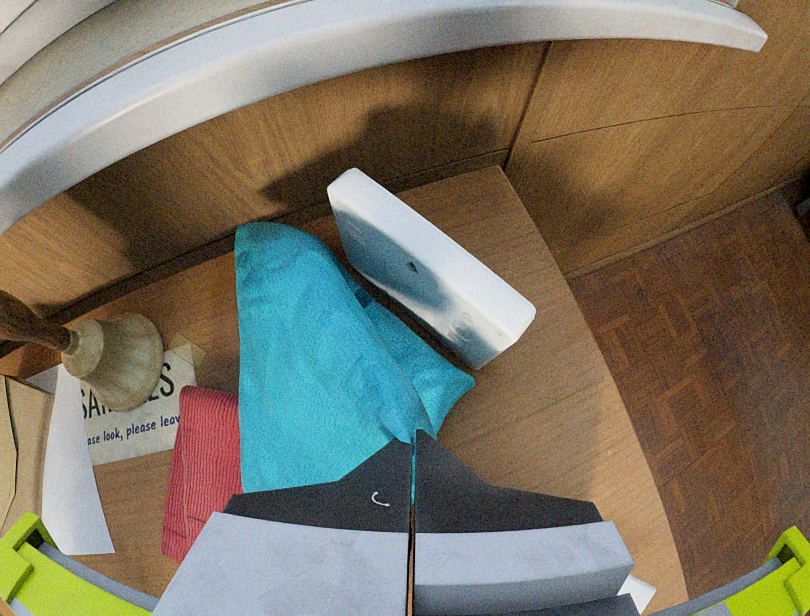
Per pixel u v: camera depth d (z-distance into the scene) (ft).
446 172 1.181
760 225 3.910
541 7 0.536
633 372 3.245
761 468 2.848
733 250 3.745
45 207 0.616
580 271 3.357
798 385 3.149
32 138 0.421
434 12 0.503
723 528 2.663
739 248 3.760
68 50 0.518
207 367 0.840
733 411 3.087
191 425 0.755
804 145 2.546
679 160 1.779
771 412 3.058
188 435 0.753
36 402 0.729
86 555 0.648
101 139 0.455
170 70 0.449
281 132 0.784
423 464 0.298
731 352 3.307
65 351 0.613
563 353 0.865
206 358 0.847
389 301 0.903
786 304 3.516
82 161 0.467
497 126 1.046
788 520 2.565
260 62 0.479
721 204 3.429
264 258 0.669
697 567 2.543
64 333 0.603
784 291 3.579
